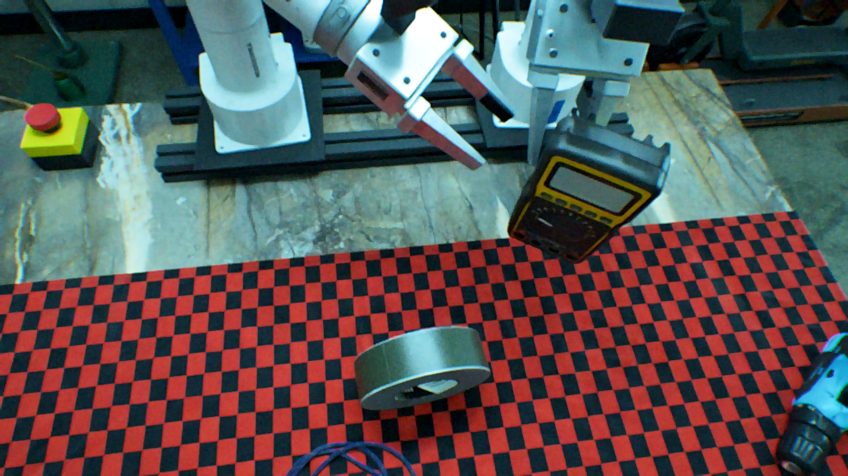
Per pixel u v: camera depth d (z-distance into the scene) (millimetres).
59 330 612
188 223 694
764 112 1981
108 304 631
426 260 681
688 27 1831
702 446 580
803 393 576
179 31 2198
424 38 407
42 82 1959
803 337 651
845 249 1801
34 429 557
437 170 757
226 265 664
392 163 751
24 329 611
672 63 1958
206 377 593
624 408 597
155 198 711
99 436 557
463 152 418
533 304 657
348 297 650
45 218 688
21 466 539
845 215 1874
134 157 744
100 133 763
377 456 559
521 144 729
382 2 363
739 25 1847
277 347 614
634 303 664
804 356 638
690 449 578
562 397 600
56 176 721
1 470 537
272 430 568
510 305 654
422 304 650
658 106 842
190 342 612
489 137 732
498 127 741
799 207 1882
